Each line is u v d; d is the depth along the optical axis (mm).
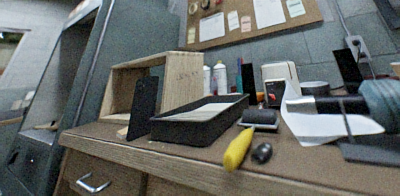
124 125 563
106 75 829
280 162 229
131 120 414
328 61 753
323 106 265
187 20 1415
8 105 2174
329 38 783
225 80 873
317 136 287
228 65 1048
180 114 469
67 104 673
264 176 213
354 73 506
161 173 302
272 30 940
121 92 788
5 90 2182
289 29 907
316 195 180
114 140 422
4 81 2193
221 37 1135
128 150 373
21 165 720
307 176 194
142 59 655
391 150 212
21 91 2300
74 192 568
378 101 221
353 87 490
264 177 212
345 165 204
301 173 201
